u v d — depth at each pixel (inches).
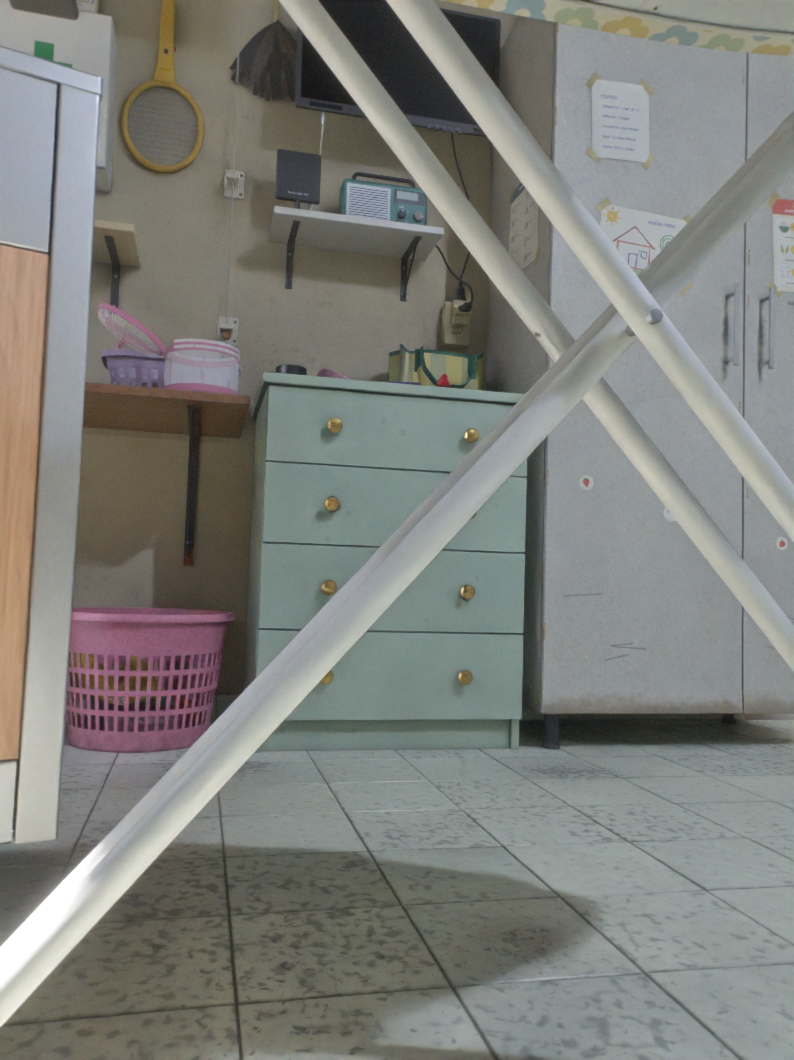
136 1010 28.64
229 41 90.39
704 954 34.53
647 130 80.86
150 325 86.70
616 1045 27.44
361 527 73.35
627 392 78.88
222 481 87.40
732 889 42.19
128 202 87.01
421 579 74.28
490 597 75.62
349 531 73.09
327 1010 29.00
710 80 82.84
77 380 34.68
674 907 39.50
